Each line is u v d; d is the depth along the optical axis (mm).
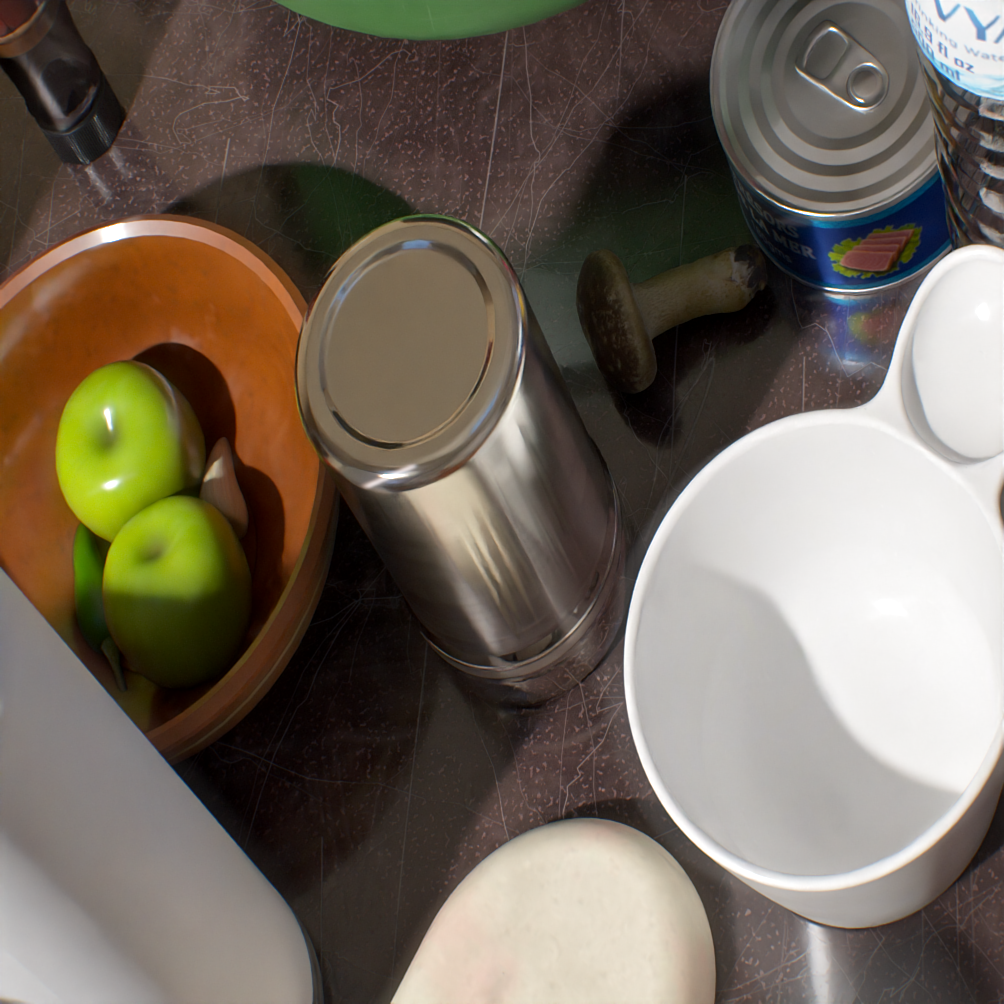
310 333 739
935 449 751
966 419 756
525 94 905
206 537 824
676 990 759
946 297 760
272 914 772
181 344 877
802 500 780
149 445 841
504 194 893
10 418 874
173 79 946
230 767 844
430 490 719
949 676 784
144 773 689
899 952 768
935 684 786
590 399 857
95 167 941
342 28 935
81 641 862
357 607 852
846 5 840
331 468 726
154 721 836
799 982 772
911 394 759
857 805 779
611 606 811
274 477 860
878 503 777
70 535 877
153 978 701
